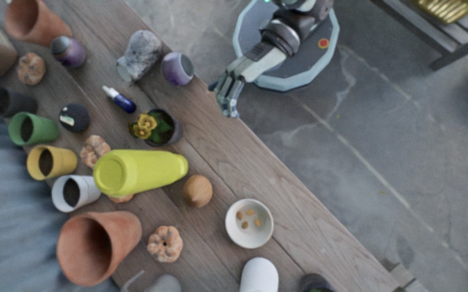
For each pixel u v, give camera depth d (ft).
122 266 1.903
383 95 3.909
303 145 4.149
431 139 3.719
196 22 4.756
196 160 1.815
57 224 1.958
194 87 1.855
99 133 2.027
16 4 1.904
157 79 1.933
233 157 1.751
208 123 1.811
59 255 1.548
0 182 1.890
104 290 1.878
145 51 1.729
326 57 3.390
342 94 4.054
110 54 2.054
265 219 1.654
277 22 1.080
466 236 3.543
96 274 1.569
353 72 4.036
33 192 2.025
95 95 2.061
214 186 1.770
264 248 1.662
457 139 3.641
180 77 1.674
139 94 1.962
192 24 4.773
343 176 3.974
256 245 1.589
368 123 3.936
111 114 2.012
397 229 3.750
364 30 4.036
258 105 4.370
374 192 3.855
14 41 2.312
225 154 1.766
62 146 2.108
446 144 3.670
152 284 1.835
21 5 1.926
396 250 3.736
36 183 2.091
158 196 1.867
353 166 3.947
